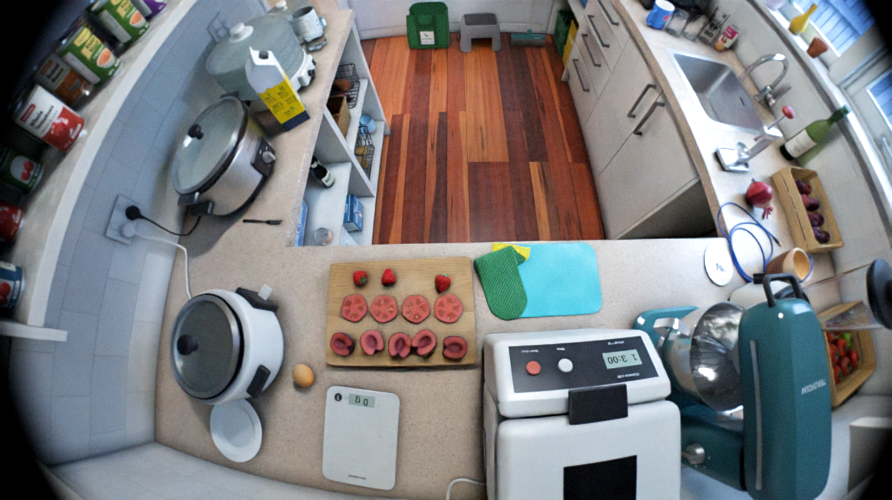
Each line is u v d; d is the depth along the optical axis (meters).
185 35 0.624
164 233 0.652
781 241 0.660
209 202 0.609
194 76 0.701
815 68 0.580
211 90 0.788
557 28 2.077
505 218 1.671
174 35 0.583
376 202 1.724
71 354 0.349
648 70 0.988
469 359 0.580
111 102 0.298
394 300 0.615
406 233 1.656
